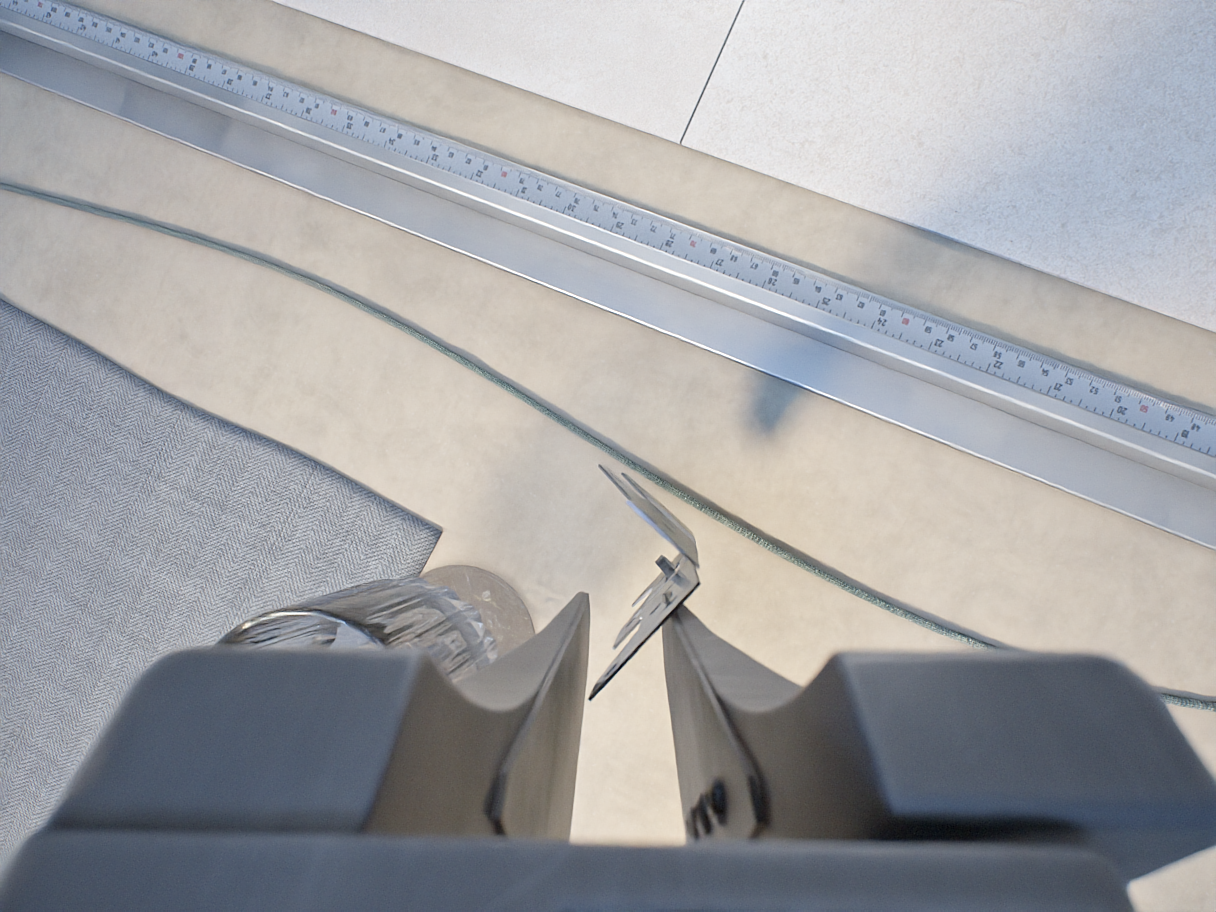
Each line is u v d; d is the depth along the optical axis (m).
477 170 0.291
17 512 0.329
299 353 0.308
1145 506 0.242
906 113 0.263
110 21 0.327
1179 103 0.247
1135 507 0.242
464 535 0.290
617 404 0.281
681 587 0.138
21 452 0.330
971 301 0.258
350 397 0.302
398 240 0.301
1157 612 0.243
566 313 0.286
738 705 0.070
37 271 0.334
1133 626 0.245
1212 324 0.242
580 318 0.285
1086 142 0.252
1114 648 0.245
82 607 0.321
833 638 0.263
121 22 0.327
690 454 0.275
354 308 0.304
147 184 0.325
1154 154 0.248
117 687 0.316
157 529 0.315
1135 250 0.247
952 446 0.255
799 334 0.265
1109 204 0.250
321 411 0.305
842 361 0.262
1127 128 0.249
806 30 0.271
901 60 0.264
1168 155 0.247
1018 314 0.255
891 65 0.265
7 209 0.339
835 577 0.261
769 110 0.273
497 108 0.295
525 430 0.287
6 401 0.333
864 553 0.262
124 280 0.325
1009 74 0.257
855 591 0.258
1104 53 0.252
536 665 0.094
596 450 0.282
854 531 0.263
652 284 0.276
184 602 0.311
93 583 0.320
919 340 0.257
